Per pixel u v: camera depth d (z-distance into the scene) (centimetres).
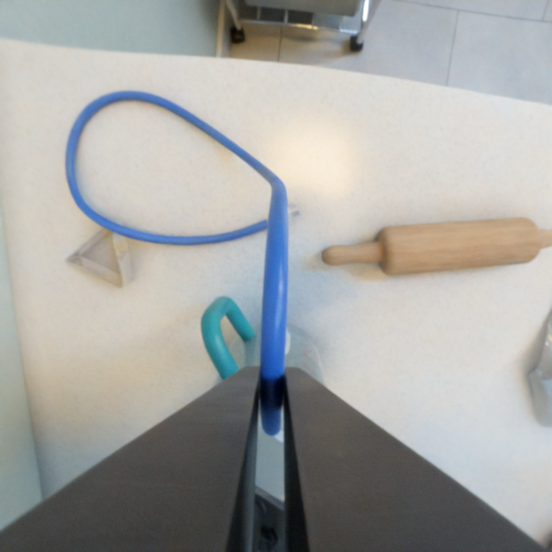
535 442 36.0
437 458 36.3
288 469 6.8
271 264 10.4
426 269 27.0
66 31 34.5
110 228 26.6
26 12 29.6
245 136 27.7
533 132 27.6
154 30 54.5
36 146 27.6
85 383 33.6
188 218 29.4
